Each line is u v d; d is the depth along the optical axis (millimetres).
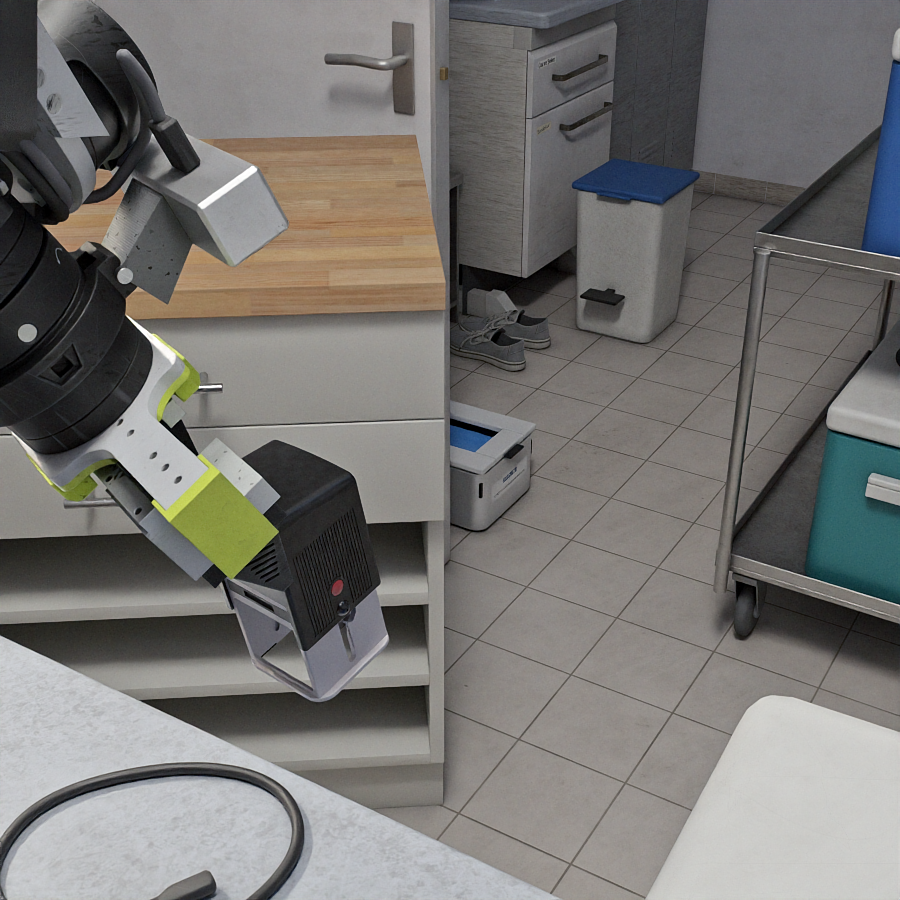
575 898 1855
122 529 1658
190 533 378
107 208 1743
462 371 3411
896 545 2092
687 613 2461
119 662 1874
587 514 2778
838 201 2168
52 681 925
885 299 2926
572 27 3434
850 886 326
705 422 3152
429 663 1843
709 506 2805
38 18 367
